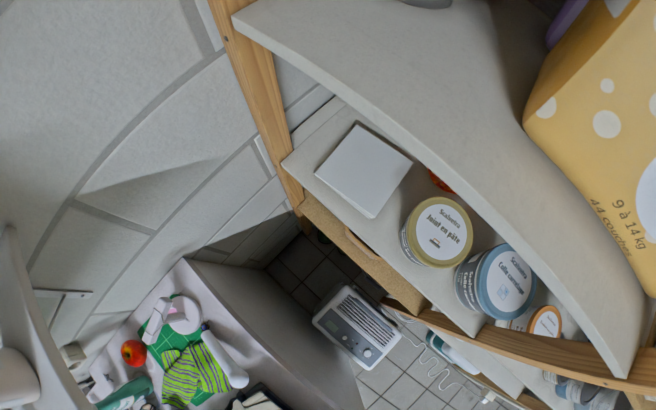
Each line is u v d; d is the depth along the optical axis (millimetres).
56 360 111
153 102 249
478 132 166
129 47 177
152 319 387
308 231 1401
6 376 60
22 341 103
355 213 507
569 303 137
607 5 60
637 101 67
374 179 506
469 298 398
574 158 131
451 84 178
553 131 134
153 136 281
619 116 83
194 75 271
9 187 130
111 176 258
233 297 626
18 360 85
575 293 131
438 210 419
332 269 1421
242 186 575
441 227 411
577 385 313
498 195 152
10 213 140
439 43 193
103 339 447
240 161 497
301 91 484
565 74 105
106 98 192
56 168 180
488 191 153
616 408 213
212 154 409
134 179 297
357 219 504
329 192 519
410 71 180
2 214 129
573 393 313
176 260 544
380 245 490
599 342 122
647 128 69
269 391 457
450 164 158
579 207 151
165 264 512
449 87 177
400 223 503
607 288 130
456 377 1226
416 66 182
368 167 514
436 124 166
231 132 409
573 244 142
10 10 51
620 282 131
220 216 586
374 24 197
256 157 536
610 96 82
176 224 455
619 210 116
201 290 530
